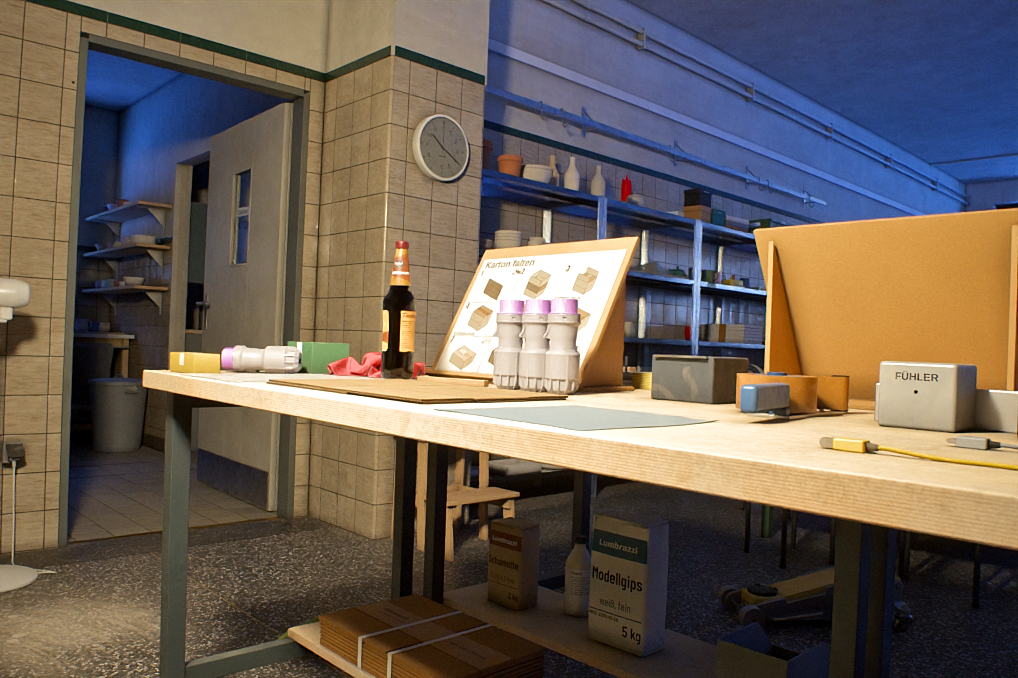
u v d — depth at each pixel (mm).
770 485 608
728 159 6401
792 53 6269
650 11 5611
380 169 3493
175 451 1606
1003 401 926
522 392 1254
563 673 2121
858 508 558
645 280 5257
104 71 5642
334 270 3747
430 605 1845
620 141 5445
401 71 3491
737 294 6202
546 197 4613
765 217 6831
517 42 4753
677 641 1845
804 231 1336
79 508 3804
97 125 6580
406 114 3516
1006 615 2695
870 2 5275
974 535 502
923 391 918
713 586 2963
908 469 588
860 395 1404
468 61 3754
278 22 3688
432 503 2083
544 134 4931
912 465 611
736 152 6483
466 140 3702
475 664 1511
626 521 1777
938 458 637
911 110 7550
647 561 1736
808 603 2539
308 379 1389
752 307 6711
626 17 5463
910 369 929
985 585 3059
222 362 1673
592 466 739
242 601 2588
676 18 5710
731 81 6412
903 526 535
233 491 4228
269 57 3660
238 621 2404
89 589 2624
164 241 5789
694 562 3296
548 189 4313
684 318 6020
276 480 3916
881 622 1241
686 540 3678
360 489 3530
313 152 3835
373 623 1710
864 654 1191
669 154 5841
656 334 5779
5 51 2920
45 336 3048
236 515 3823
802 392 1046
